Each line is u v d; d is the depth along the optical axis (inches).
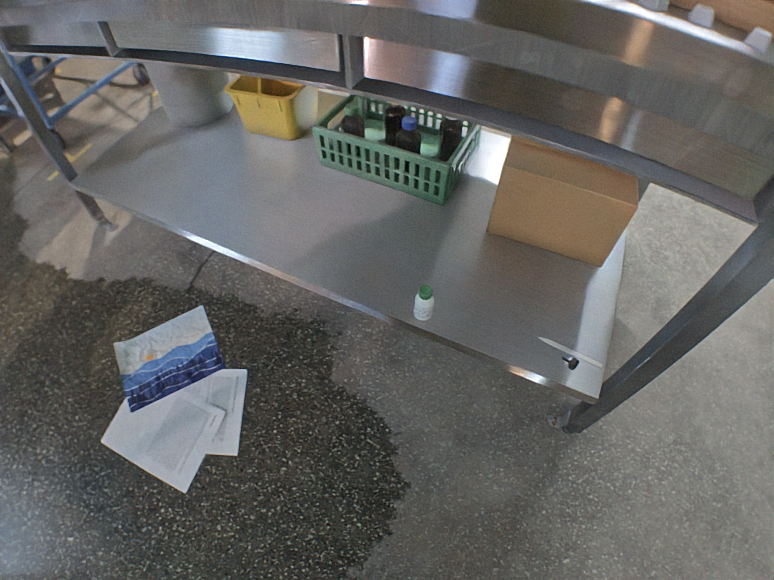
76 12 20.89
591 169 30.54
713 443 32.97
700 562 27.15
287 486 33.61
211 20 17.85
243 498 33.00
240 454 35.22
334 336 41.74
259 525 31.71
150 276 46.89
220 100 48.39
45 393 38.43
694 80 9.82
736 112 10.74
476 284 34.20
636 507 30.68
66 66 88.54
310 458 34.99
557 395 37.20
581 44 10.86
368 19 14.84
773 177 13.15
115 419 36.93
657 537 28.97
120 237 50.84
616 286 33.56
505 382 38.27
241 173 43.29
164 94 45.04
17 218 54.92
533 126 17.23
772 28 8.92
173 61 22.89
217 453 35.24
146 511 32.08
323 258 36.26
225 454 35.19
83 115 71.18
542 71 13.44
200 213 40.16
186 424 36.74
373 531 31.35
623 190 29.17
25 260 49.63
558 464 33.57
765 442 32.23
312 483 33.74
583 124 15.57
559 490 32.28
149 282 46.39
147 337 42.19
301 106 43.46
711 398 35.55
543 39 12.50
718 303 16.59
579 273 34.47
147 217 40.84
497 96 16.54
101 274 47.44
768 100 8.91
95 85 63.24
